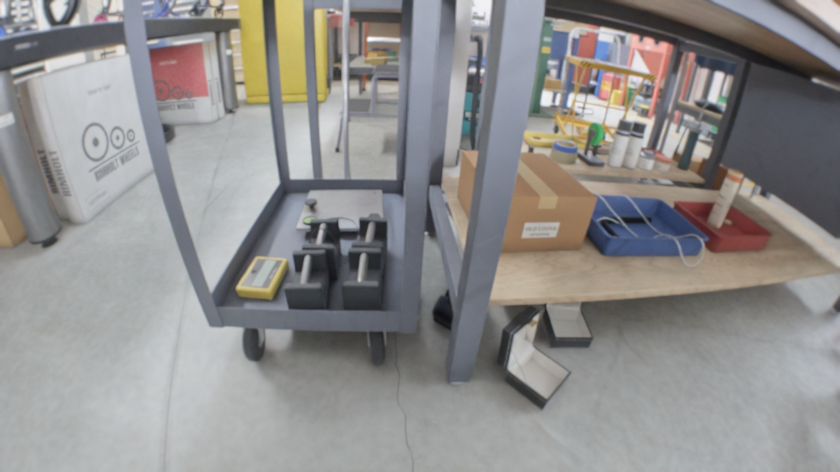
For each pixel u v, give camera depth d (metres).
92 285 0.915
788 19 0.361
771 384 0.683
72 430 0.518
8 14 0.985
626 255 0.816
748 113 1.011
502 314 0.952
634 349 0.837
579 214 0.779
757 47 0.856
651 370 0.774
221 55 2.594
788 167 0.857
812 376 0.673
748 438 0.566
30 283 0.870
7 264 0.929
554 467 0.581
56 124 1.007
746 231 0.949
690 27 0.918
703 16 0.697
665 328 0.901
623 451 0.596
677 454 0.572
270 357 0.783
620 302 1.002
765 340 0.826
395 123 2.665
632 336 0.878
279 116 1.090
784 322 0.886
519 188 0.772
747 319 0.914
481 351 0.838
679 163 1.497
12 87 0.773
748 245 0.852
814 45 0.378
